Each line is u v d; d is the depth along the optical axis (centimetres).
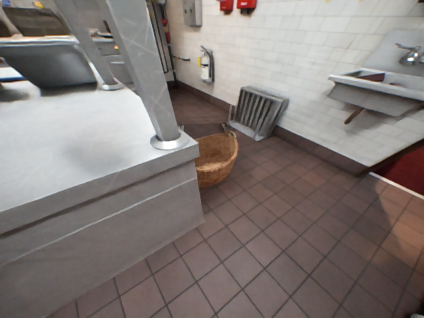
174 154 20.8
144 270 75.8
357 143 112.7
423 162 141.9
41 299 39.0
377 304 68.6
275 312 65.9
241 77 159.9
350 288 72.6
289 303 68.2
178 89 274.3
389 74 76.7
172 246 84.1
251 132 170.0
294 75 119.5
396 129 92.6
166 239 64.8
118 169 17.6
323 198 109.8
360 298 70.0
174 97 245.5
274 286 72.4
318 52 100.4
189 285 71.9
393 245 87.3
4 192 15.0
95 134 22.8
